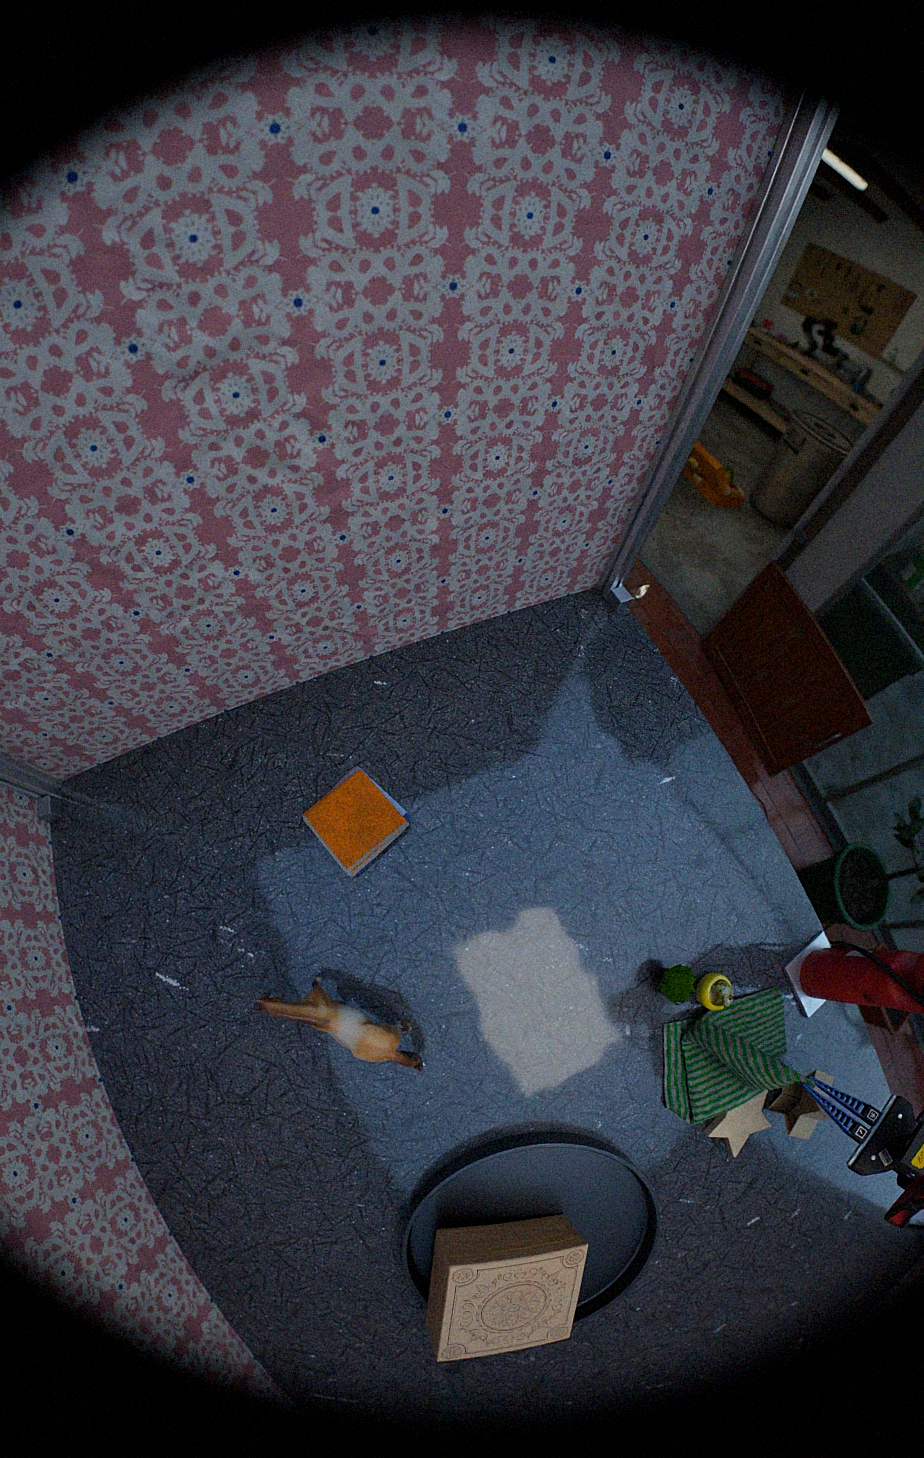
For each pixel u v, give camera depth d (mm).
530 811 694
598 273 309
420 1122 474
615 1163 447
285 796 671
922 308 1552
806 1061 516
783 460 2127
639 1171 419
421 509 540
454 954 590
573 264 295
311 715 737
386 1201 409
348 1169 428
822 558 1200
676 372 460
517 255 276
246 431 342
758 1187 414
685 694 817
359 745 720
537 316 344
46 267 127
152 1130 406
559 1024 552
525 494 591
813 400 2934
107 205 116
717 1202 407
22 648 386
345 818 640
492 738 744
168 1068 459
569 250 280
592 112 150
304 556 523
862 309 1958
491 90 128
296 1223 373
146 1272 233
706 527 2355
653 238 277
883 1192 366
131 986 506
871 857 1232
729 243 285
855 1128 280
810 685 1325
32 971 415
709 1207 404
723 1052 461
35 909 479
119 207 122
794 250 2112
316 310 268
